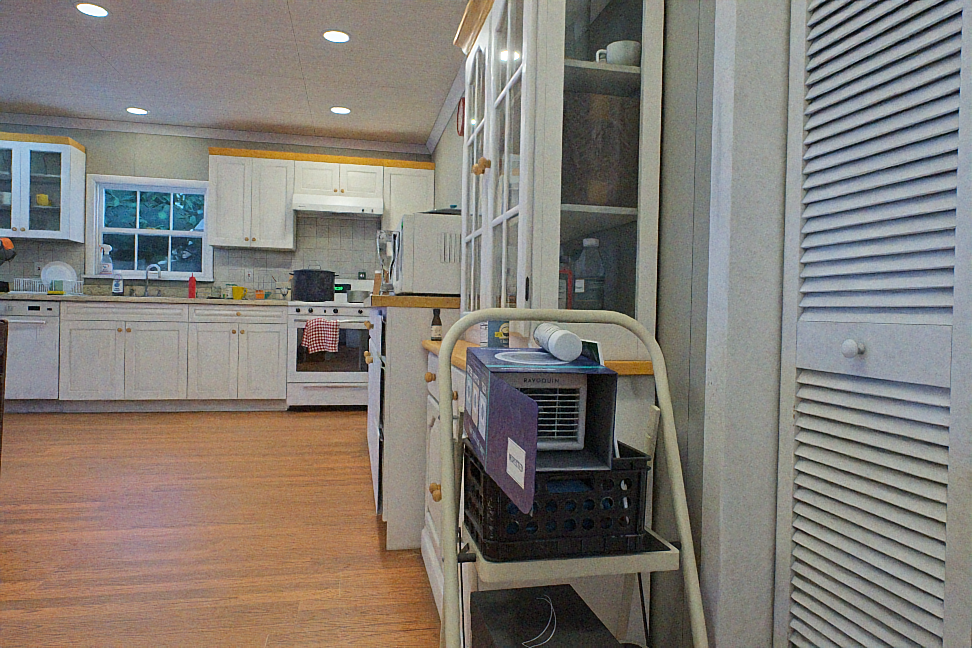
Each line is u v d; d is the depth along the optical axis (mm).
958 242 872
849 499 1062
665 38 1493
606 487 1185
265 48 3812
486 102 1868
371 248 5908
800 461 1185
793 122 1206
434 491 1784
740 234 1213
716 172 1242
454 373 1660
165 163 5538
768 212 1224
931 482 922
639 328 1297
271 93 4616
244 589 1932
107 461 3449
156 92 4652
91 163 5418
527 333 1440
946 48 905
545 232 1428
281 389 5189
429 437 2192
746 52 1209
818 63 1150
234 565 2109
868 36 1038
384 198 5627
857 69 1068
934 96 918
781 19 1223
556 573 1058
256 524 2509
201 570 2063
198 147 5592
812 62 1171
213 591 1914
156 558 2152
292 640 1644
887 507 993
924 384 921
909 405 959
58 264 5219
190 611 1786
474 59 2094
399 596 1909
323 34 3585
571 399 1104
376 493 2316
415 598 1899
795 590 1191
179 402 5106
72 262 5394
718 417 1227
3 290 5045
